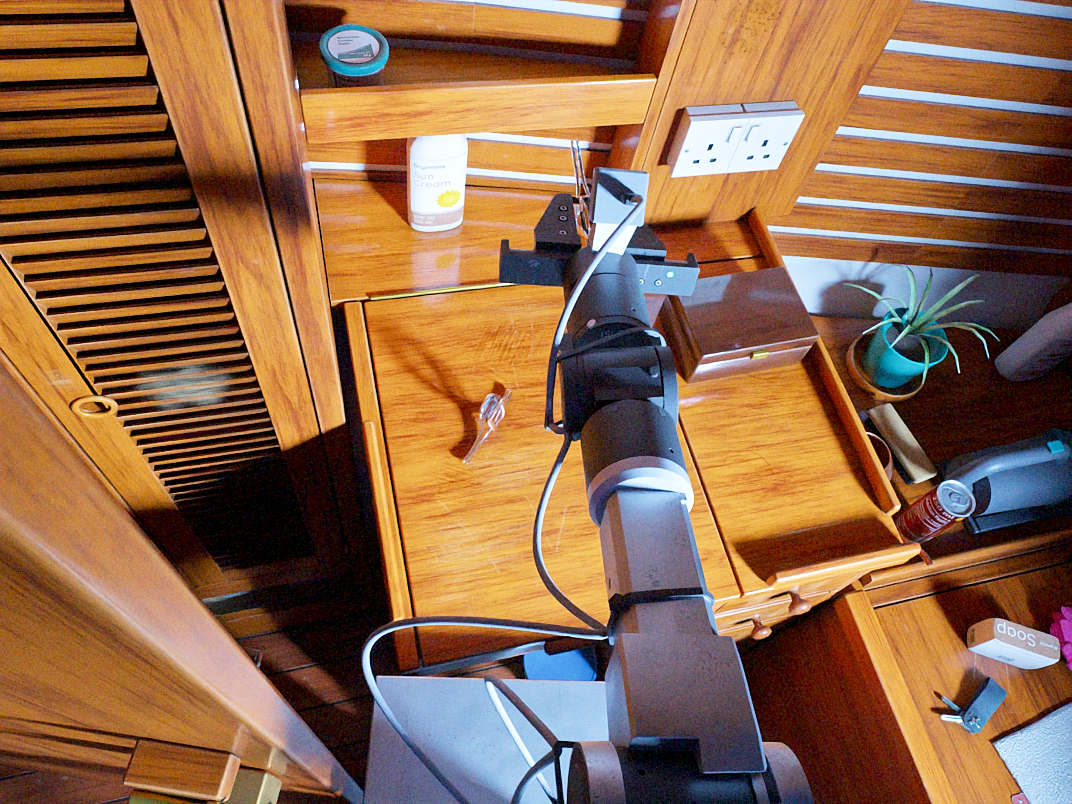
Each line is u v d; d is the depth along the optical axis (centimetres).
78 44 44.8
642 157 98.0
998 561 116.3
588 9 88.5
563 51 92.3
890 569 110.1
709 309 96.6
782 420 97.9
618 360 48.8
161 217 56.7
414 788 68.7
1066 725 105.0
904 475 120.3
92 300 62.5
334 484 100.7
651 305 103.9
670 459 43.0
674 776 31.9
